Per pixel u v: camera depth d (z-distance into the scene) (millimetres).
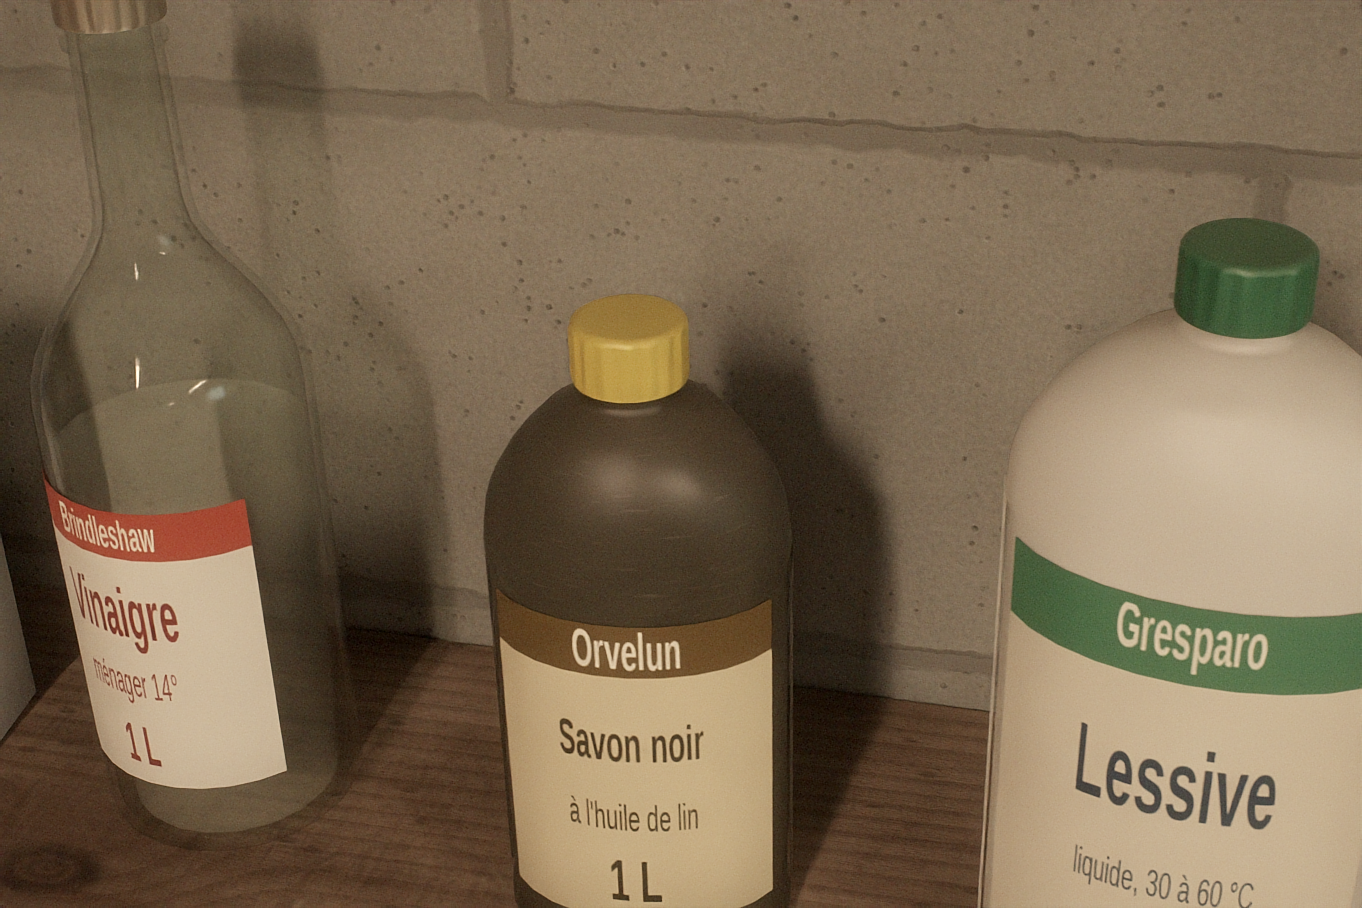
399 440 747
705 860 606
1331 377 482
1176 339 492
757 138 652
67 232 738
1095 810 542
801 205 660
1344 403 479
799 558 728
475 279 705
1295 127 606
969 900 650
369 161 692
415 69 670
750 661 577
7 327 767
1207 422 477
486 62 663
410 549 771
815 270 670
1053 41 612
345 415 747
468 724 738
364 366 734
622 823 598
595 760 588
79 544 625
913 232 654
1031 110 624
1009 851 574
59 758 727
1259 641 499
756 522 557
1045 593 524
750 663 578
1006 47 617
